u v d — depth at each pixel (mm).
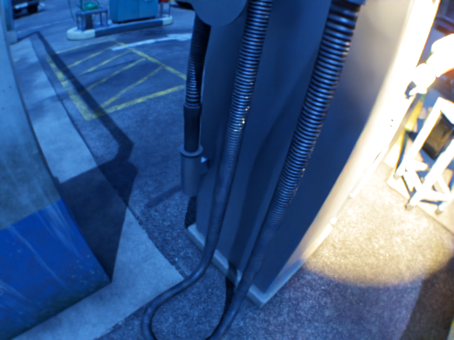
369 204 1597
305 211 629
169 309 984
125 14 4189
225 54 608
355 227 1436
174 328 922
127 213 1338
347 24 273
